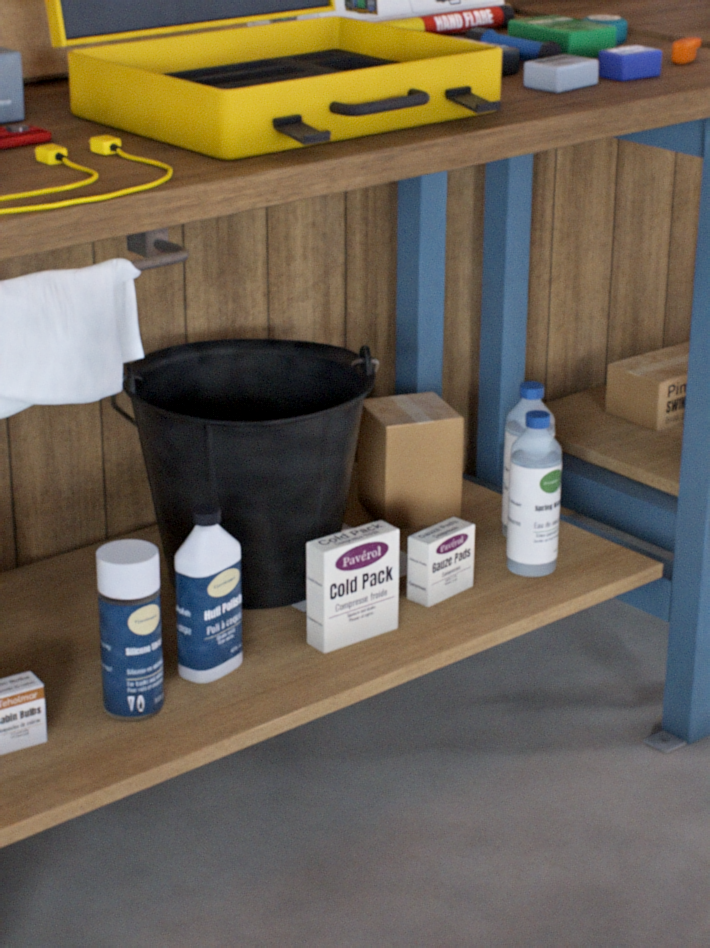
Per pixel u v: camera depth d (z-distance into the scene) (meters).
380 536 2.284
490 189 2.849
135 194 1.702
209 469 2.295
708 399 2.397
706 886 2.271
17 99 1.966
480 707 2.661
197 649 2.198
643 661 2.787
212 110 1.808
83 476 2.587
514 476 2.445
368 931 2.187
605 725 2.617
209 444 2.277
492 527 2.628
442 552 2.392
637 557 2.540
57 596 2.426
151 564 2.079
